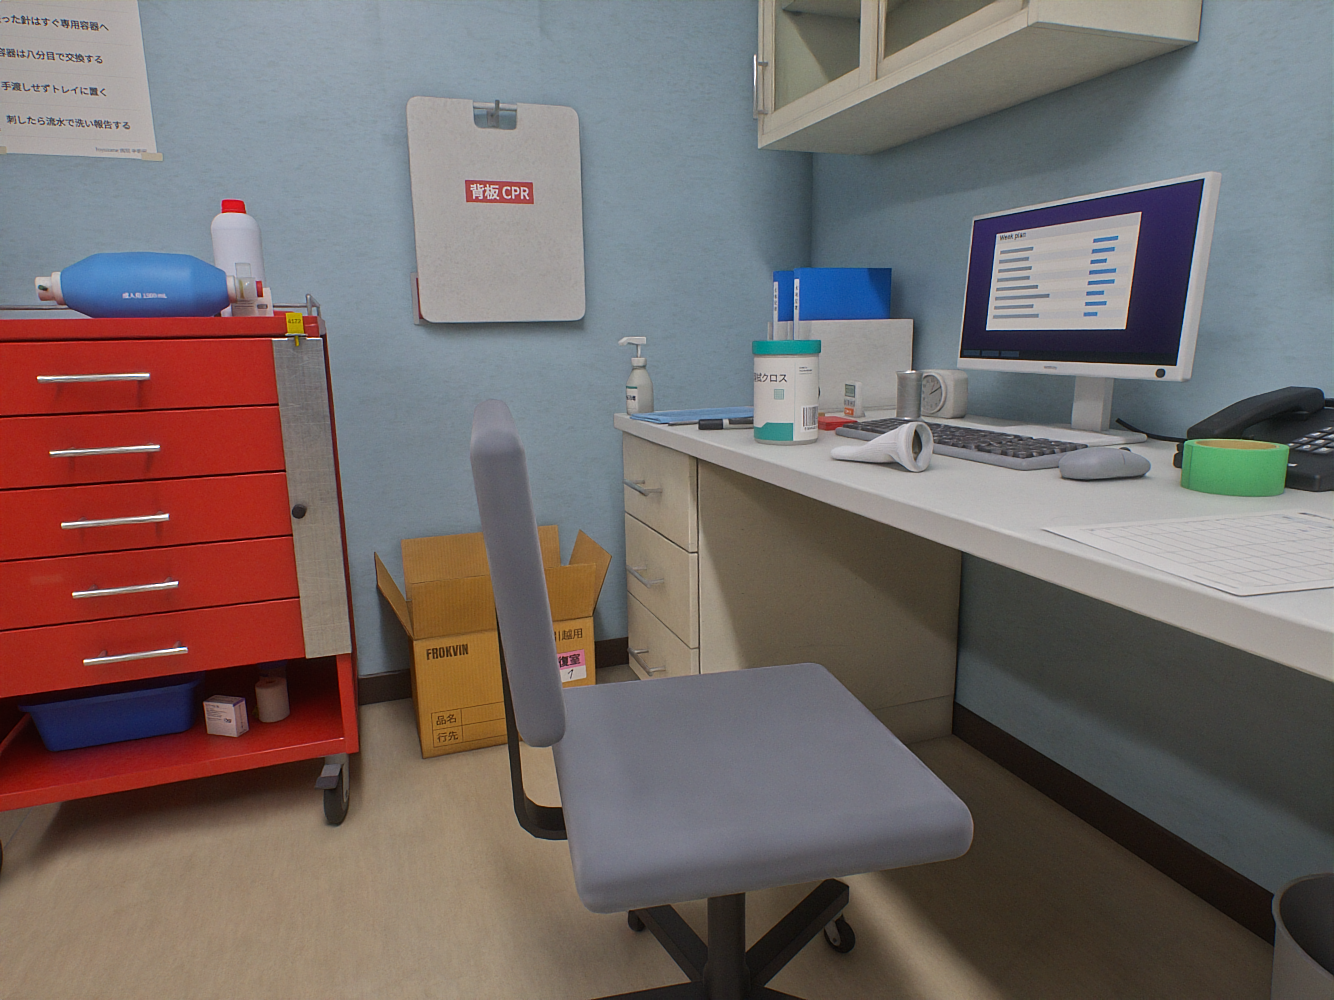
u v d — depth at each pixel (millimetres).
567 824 877
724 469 1611
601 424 2228
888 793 882
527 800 990
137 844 1569
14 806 1427
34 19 1679
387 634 2134
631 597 2008
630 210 2154
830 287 1886
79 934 1335
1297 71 1133
